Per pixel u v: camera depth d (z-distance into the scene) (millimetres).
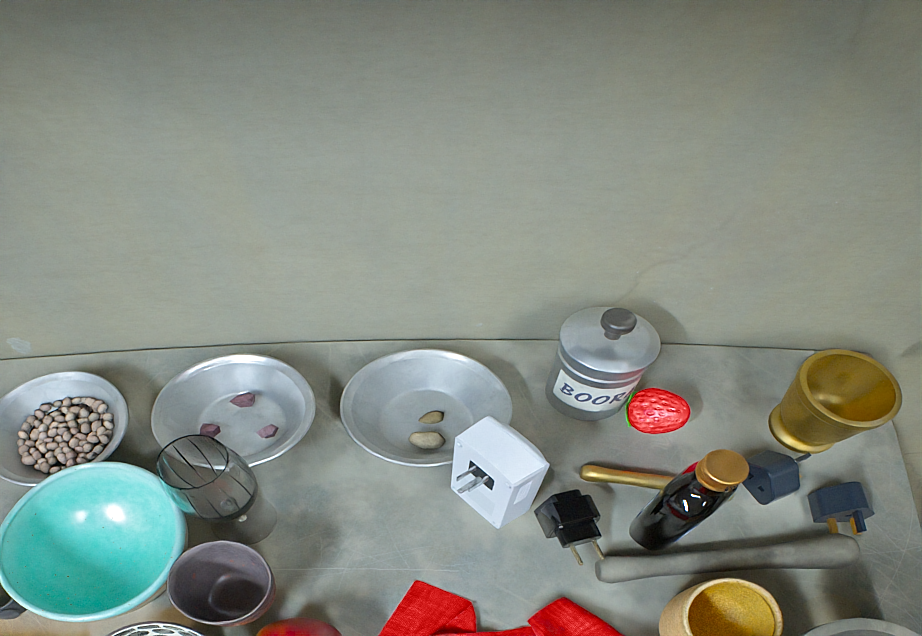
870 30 322
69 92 348
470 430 470
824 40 325
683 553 539
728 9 310
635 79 344
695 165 404
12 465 567
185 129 374
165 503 530
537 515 561
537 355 618
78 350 626
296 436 559
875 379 529
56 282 517
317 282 538
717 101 357
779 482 541
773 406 603
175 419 579
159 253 490
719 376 612
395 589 554
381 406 598
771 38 323
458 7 307
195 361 619
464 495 564
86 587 538
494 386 573
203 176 412
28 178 406
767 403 604
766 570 557
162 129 373
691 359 618
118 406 571
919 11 316
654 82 346
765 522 570
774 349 623
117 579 546
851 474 583
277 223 463
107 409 586
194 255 495
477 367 577
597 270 521
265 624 547
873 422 504
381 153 398
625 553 562
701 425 597
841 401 566
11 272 500
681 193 429
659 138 383
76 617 476
